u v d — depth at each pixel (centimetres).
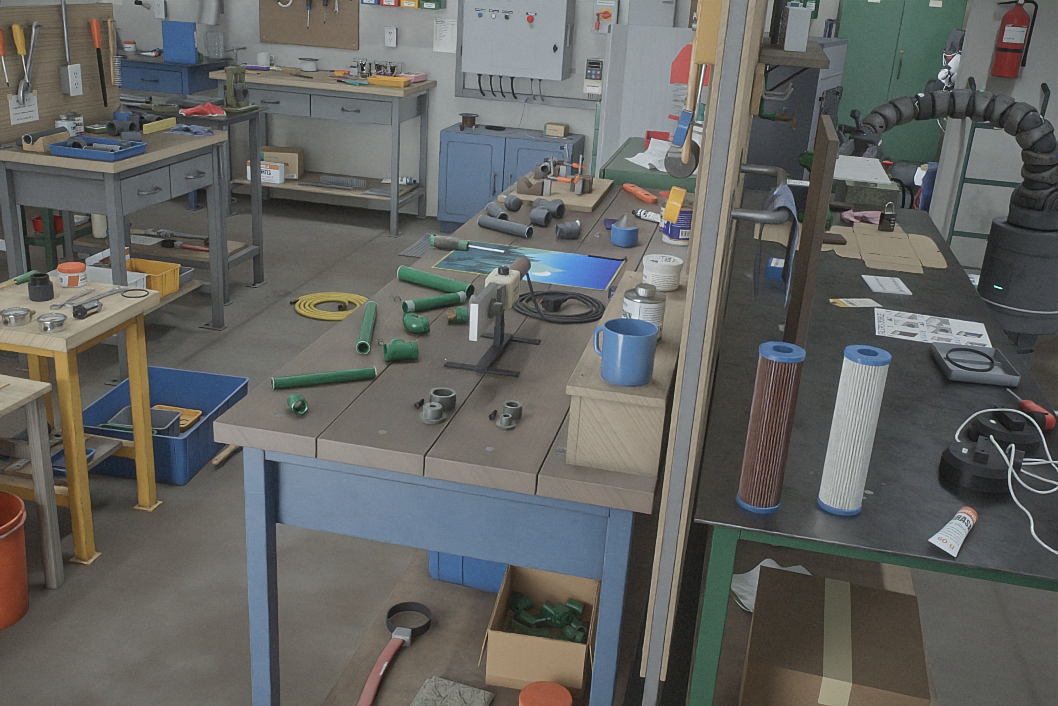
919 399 198.9
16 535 246.0
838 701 176.3
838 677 175.7
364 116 595.6
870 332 235.2
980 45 567.4
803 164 334.0
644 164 377.2
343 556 289.2
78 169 361.5
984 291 354.7
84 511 273.3
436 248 266.9
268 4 644.8
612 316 183.3
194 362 414.0
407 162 661.1
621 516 156.7
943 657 263.5
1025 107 333.6
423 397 176.9
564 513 162.6
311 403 171.5
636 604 239.0
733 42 127.1
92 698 229.2
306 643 252.1
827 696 176.6
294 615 262.3
